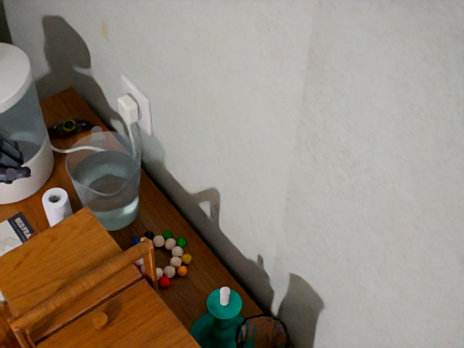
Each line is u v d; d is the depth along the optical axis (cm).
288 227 81.7
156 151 111.5
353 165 62.5
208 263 104.8
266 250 91.2
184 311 99.8
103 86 119.6
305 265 82.6
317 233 75.7
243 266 102.0
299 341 96.4
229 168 88.8
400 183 57.0
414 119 51.1
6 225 111.0
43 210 112.9
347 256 72.0
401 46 48.0
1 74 98.4
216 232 105.2
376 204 62.1
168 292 102.0
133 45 97.0
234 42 70.8
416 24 45.3
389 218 61.2
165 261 105.4
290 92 66.1
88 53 117.8
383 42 49.7
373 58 51.8
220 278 103.0
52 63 143.8
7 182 96.8
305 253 81.0
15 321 73.8
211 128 87.6
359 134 59.1
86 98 133.4
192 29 77.9
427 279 60.0
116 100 116.9
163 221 110.2
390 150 56.0
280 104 69.0
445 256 55.8
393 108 52.8
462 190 49.7
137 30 92.8
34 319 74.5
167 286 102.6
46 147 112.3
